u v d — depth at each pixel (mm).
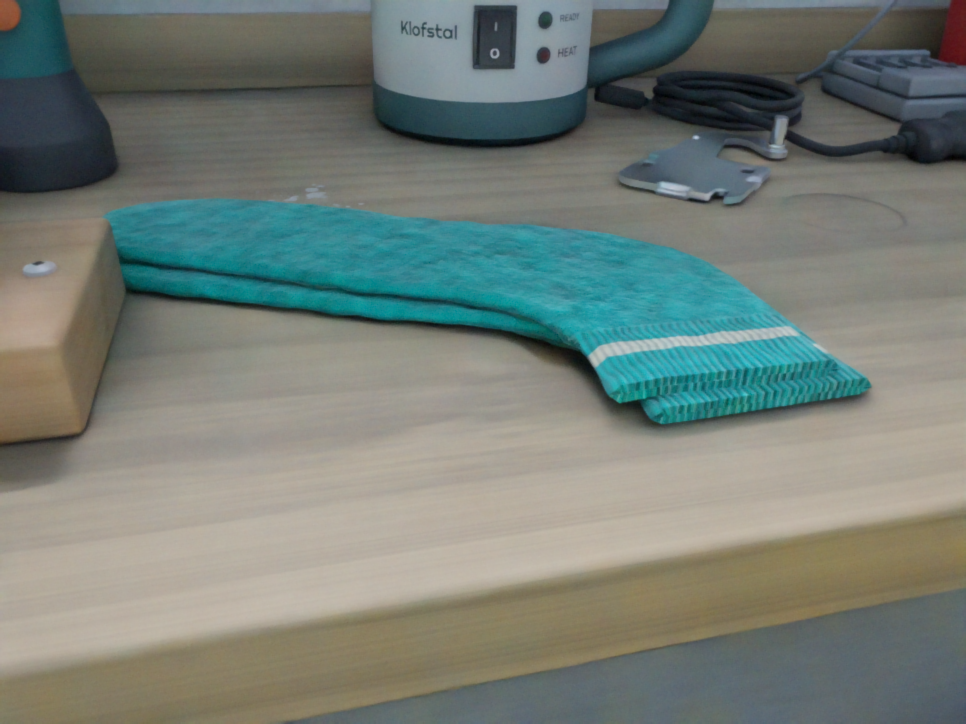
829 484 203
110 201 372
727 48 654
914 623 240
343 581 171
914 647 247
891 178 428
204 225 317
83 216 355
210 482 199
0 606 164
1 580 170
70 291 222
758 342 241
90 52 546
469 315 268
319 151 450
